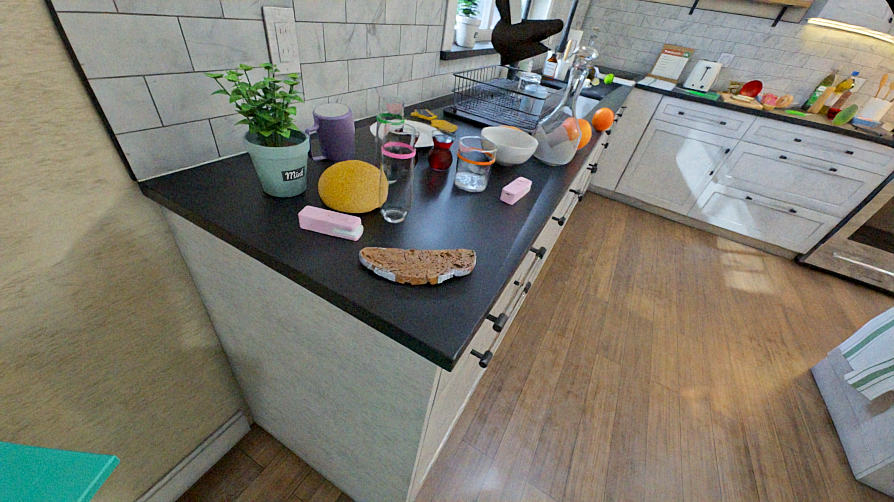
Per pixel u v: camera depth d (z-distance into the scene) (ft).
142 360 2.422
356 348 1.768
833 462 4.550
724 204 8.605
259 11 2.121
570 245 7.740
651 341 5.758
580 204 9.475
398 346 1.557
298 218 1.887
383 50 3.187
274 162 1.851
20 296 1.743
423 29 3.575
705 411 4.847
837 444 4.769
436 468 3.760
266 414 3.421
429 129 3.185
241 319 2.398
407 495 2.551
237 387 3.385
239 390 3.429
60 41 1.513
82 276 1.923
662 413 4.715
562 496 3.730
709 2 8.404
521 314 5.806
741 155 7.983
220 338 2.878
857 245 7.728
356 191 1.897
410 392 1.721
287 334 2.127
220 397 3.238
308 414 2.743
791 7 7.850
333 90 2.865
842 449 4.720
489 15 5.425
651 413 4.689
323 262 1.639
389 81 3.441
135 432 2.621
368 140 2.912
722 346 5.919
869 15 6.653
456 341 1.389
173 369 2.667
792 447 4.627
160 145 1.955
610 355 5.385
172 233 2.213
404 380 1.689
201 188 1.976
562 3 7.334
